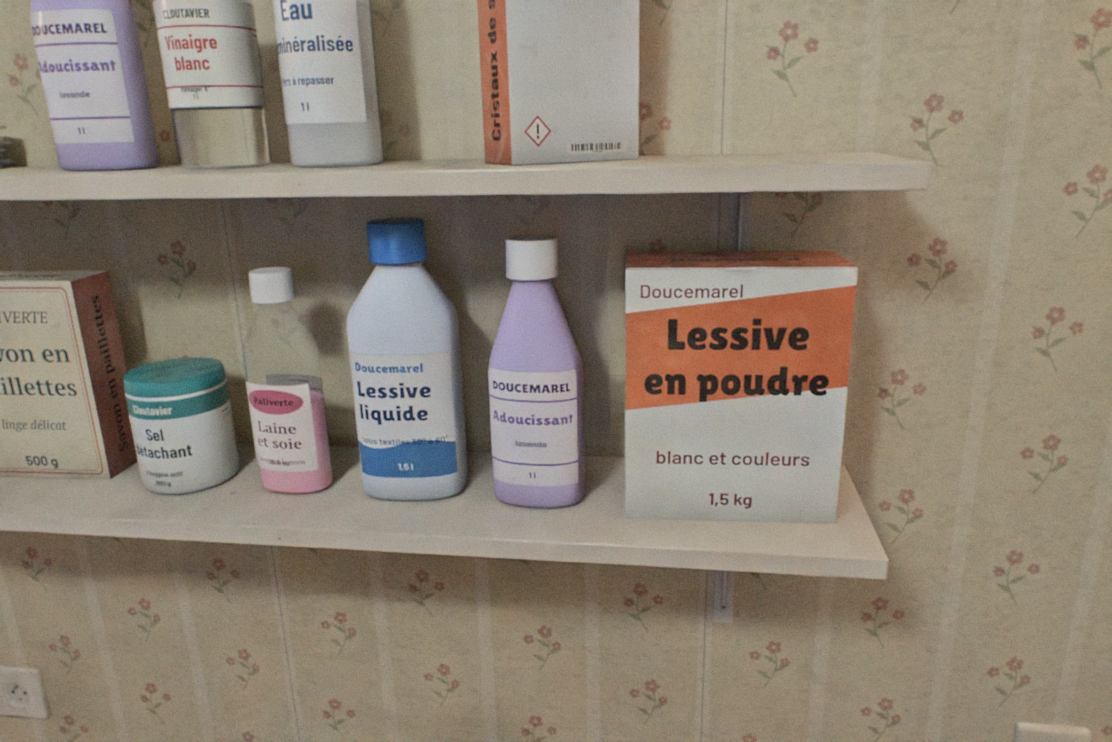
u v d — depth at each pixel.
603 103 0.689
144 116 0.757
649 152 0.797
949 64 0.736
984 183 0.761
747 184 0.602
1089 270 0.770
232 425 0.861
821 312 0.679
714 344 0.696
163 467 0.814
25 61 0.864
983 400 0.821
